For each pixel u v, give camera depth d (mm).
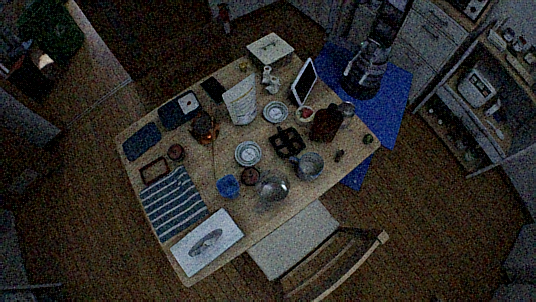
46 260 1270
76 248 1327
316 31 2027
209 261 651
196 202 757
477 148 1473
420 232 1341
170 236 724
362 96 1027
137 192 786
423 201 1419
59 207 1443
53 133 1595
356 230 807
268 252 932
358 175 1493
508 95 1115
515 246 1146
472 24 900
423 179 1477
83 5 1071
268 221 744
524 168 1196
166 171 792
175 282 1272
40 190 1496
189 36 984
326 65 1139
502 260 1187
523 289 840
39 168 1403
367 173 1510
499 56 813
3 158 1053
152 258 1326
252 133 862
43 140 1550
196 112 872
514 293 892
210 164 821
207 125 816
